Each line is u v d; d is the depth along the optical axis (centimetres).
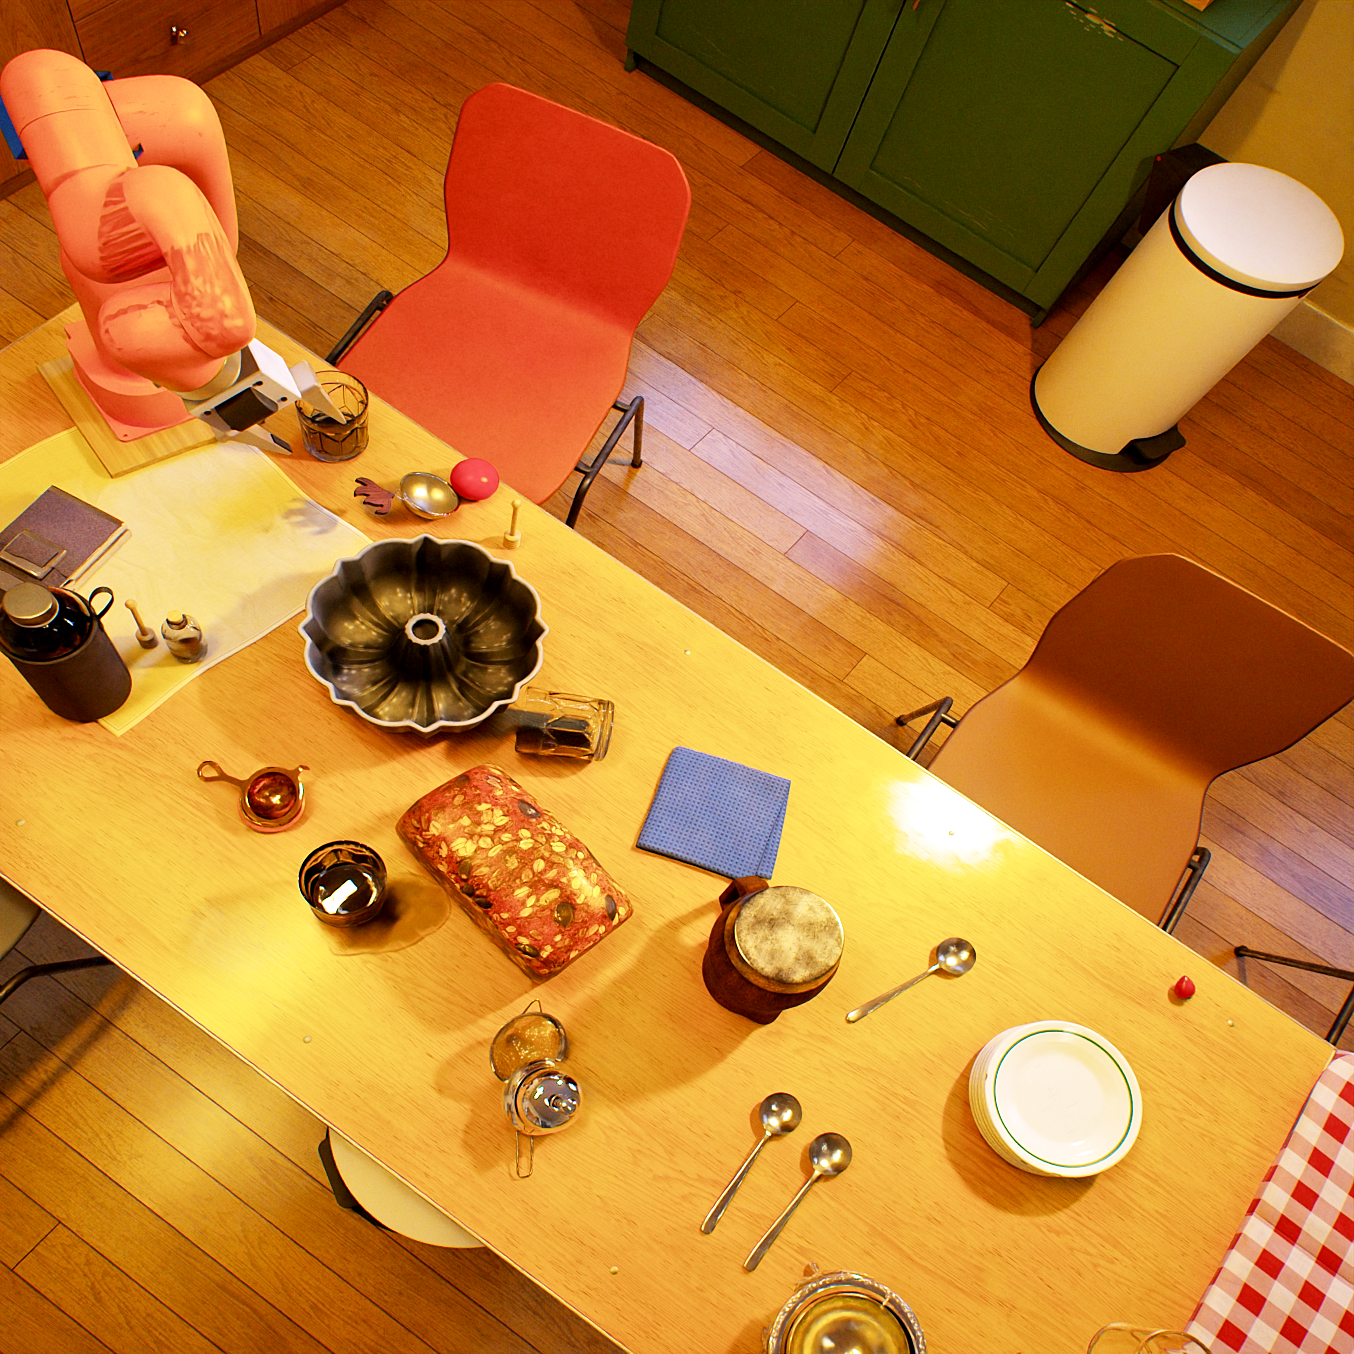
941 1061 137.3
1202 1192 136.1
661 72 291.8
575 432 197.2
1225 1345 128.5
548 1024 131.8
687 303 268.6
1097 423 260.8
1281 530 270.2
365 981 130.5
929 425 265.9
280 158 266.2
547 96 286.9
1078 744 190.0
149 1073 188.6
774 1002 123.6
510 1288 184.8
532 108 182.1
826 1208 128.9
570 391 200.7
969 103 247.7
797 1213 128.2
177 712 139.0
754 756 148.7
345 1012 128.9
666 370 260.2
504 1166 125.4
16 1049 186.9
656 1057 132.3
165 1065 189.5
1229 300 222.2
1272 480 275.7
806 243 281.6
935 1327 125.9
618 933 137.1
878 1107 134.0
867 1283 119.7
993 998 141.2
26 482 147.3
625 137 181.0
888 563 249.6
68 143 101.5
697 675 151.8
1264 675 172.6
